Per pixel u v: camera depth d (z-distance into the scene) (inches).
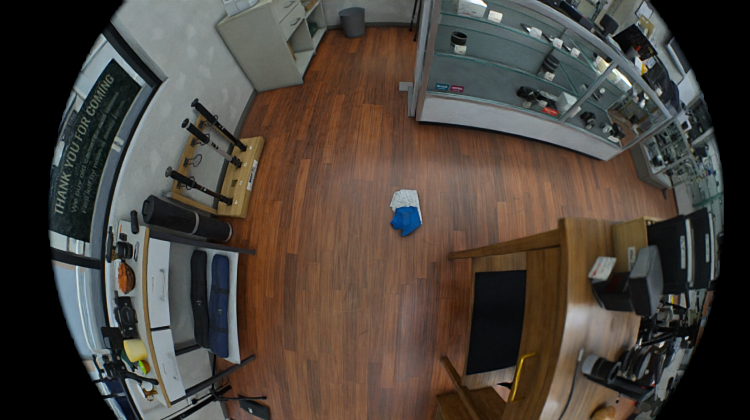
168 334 14.18
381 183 44.21
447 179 44.26
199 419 17.73
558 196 43.09
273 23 29.94
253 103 51.76
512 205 42.69
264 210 43.26
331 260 40.58
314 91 51.43
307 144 46.99
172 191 26.63
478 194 43.38
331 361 35.45
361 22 52.46
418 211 41.98
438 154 45.72
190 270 32.80
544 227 41.29
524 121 38.78
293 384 33.64
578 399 6.53
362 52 55.65
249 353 35.12
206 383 17.90
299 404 32.17
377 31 59.42
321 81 52.42
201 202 37.32
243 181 42.62
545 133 40.85
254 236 41.86
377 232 41.80
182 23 14.71
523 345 12.30
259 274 39.84
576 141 39.79
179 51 18.50
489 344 24.72
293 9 33.62
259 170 45.75
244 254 40.88
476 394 30.90
